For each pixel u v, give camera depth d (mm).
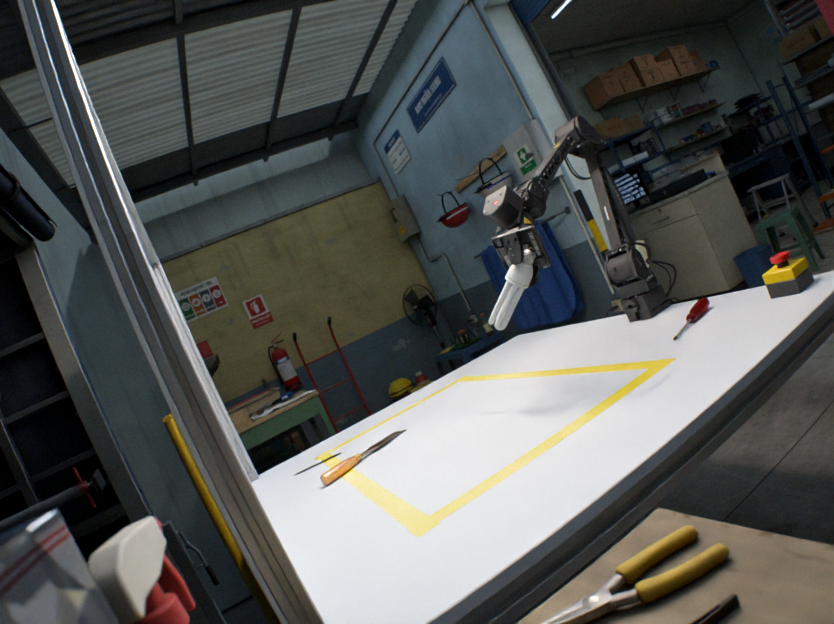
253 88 3769
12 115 2499
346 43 3747
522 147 3138
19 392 1628
